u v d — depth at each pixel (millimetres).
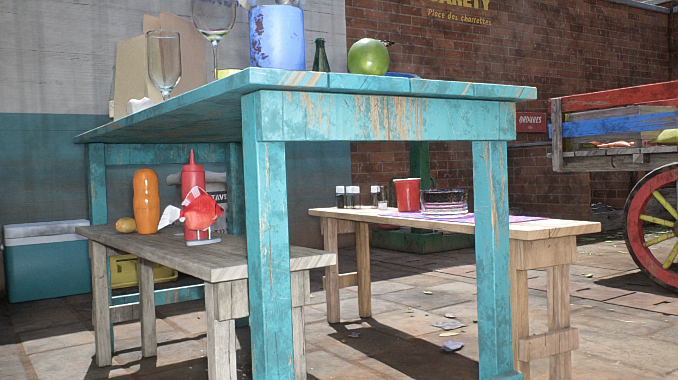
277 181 860
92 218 1897
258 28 874
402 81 925
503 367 1131
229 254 1064
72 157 3307
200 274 945
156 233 1512
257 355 872
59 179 3271
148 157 2041
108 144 1968
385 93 935
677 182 2556
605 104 2769
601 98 2784
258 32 874
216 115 1183
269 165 853
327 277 2194
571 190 4613
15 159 3151
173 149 2090
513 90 1069
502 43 5264
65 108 3289
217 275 914
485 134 1069
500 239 1125
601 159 2858
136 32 3500
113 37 3428
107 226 1788
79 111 3329
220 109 1076
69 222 2973
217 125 1425
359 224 2242
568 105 2935
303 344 1084
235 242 1249
